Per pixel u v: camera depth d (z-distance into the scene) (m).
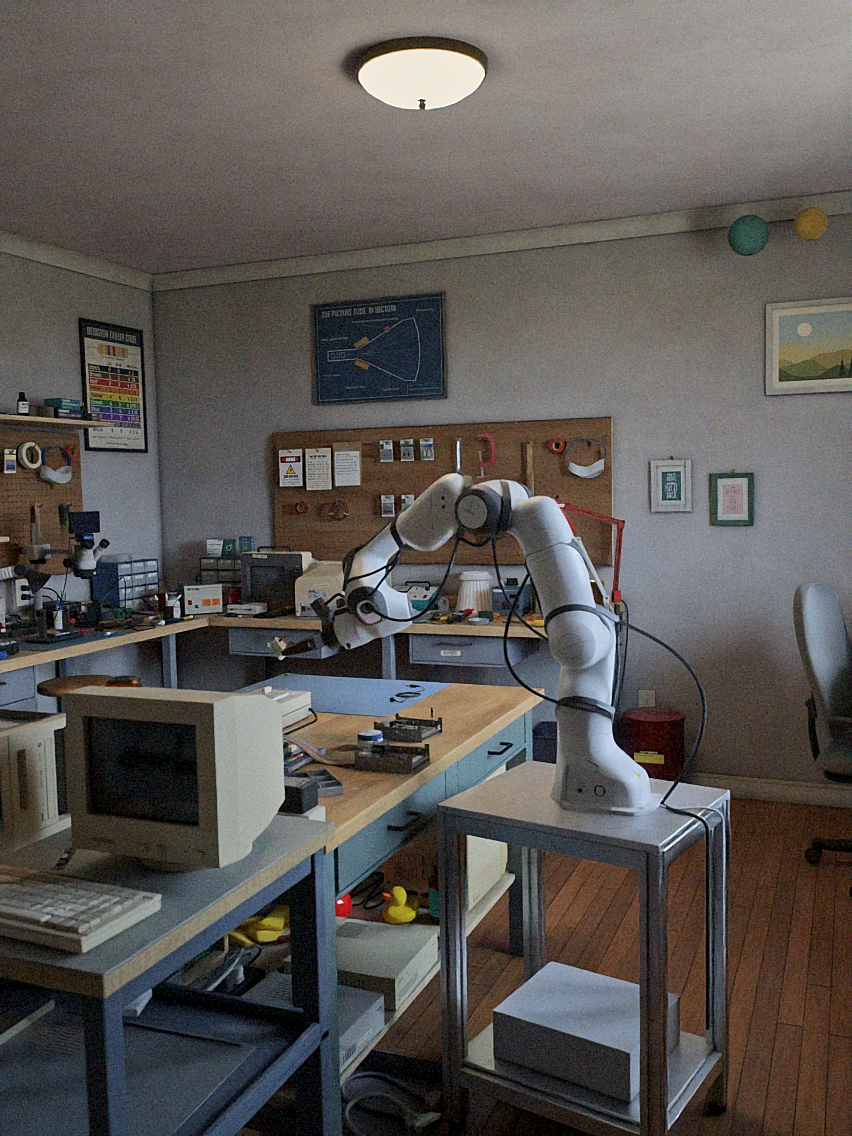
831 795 4.208
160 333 5.285
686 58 2.699
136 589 4.919
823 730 3.340
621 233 4.349
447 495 2.159
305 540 5.030
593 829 1.924
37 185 3.678
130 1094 1.504
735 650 4.320
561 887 3.427
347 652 5.022
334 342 4.903
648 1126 1.889
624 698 4.517
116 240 4.499
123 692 1.449
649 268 4.326
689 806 2.048
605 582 4.507
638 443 4.403
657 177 3.746
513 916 2.928
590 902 3.299
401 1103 2.176
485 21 2.458
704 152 3.473
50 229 4.289
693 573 4.360
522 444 4.571
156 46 2.556
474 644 4.160
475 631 4.116
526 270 4.528
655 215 4.244
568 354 4.487
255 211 4.083
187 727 1.394
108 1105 1.184
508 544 4.634
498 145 3.355
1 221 4.148
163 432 5.327
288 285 4.981
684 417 4.321
